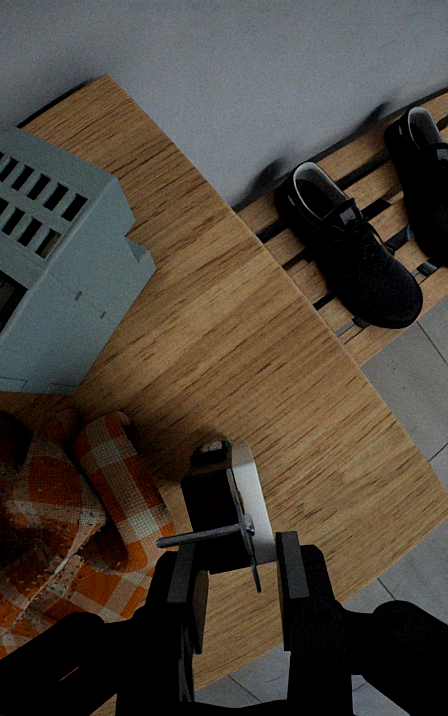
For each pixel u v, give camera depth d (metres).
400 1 0.339
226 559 0.131
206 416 0.220
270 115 0.470
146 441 0.217
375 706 0.954
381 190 0.673
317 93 0.481
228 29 0.280
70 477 0.170
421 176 0.611
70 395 0.218
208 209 0.229
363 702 0.955
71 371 0.194
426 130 0.640
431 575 1.001
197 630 0.109
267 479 0.219
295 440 0.221
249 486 0.133
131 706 0.063
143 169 0.230
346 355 0.226
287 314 0.226
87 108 0.232
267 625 0.211
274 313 0.226
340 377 0.225
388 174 0.676
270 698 0.950
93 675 0.090
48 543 0.175
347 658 0.074
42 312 0.135
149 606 0.103
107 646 0.092
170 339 0.222
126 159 0.230
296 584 0.111
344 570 0.216
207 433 0.219
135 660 0.077
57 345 0.162
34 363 0.151
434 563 1.004
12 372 0.137
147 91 0.304
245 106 0.418
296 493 0.219
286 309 0.226
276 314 0.226
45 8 0.164
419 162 0.613
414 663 0.077
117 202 0.137
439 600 0.995
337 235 0.579
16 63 0.190
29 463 0.164
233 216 0.230
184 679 0.081
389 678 0.088
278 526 0.217
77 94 0.233
